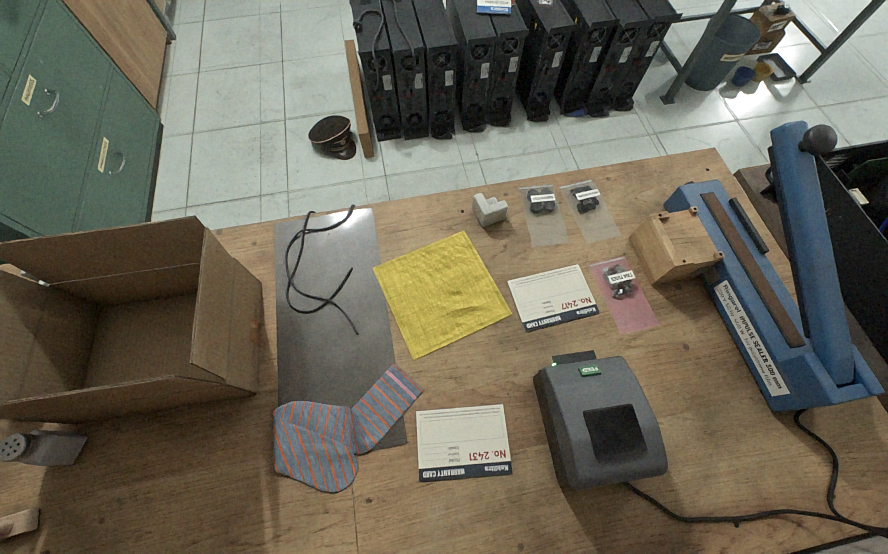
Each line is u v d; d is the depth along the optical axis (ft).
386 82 5.886
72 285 2.173
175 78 7.420
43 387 2.011
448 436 2.138
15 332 1.923
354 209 2.779
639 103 7.147
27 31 4.430
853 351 1.937
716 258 2.311
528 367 2.306
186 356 2.318
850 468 2.080
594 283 2.536
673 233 2.395
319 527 1.966
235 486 2.043
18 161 4.036
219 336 1.884
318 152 6.651
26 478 2.058
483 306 2.462
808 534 1.955
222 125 6.912
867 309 2.596
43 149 4.355
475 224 2.727
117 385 1.542
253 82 7.376
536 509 2.000
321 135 6.308
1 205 3.781
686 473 2.070
